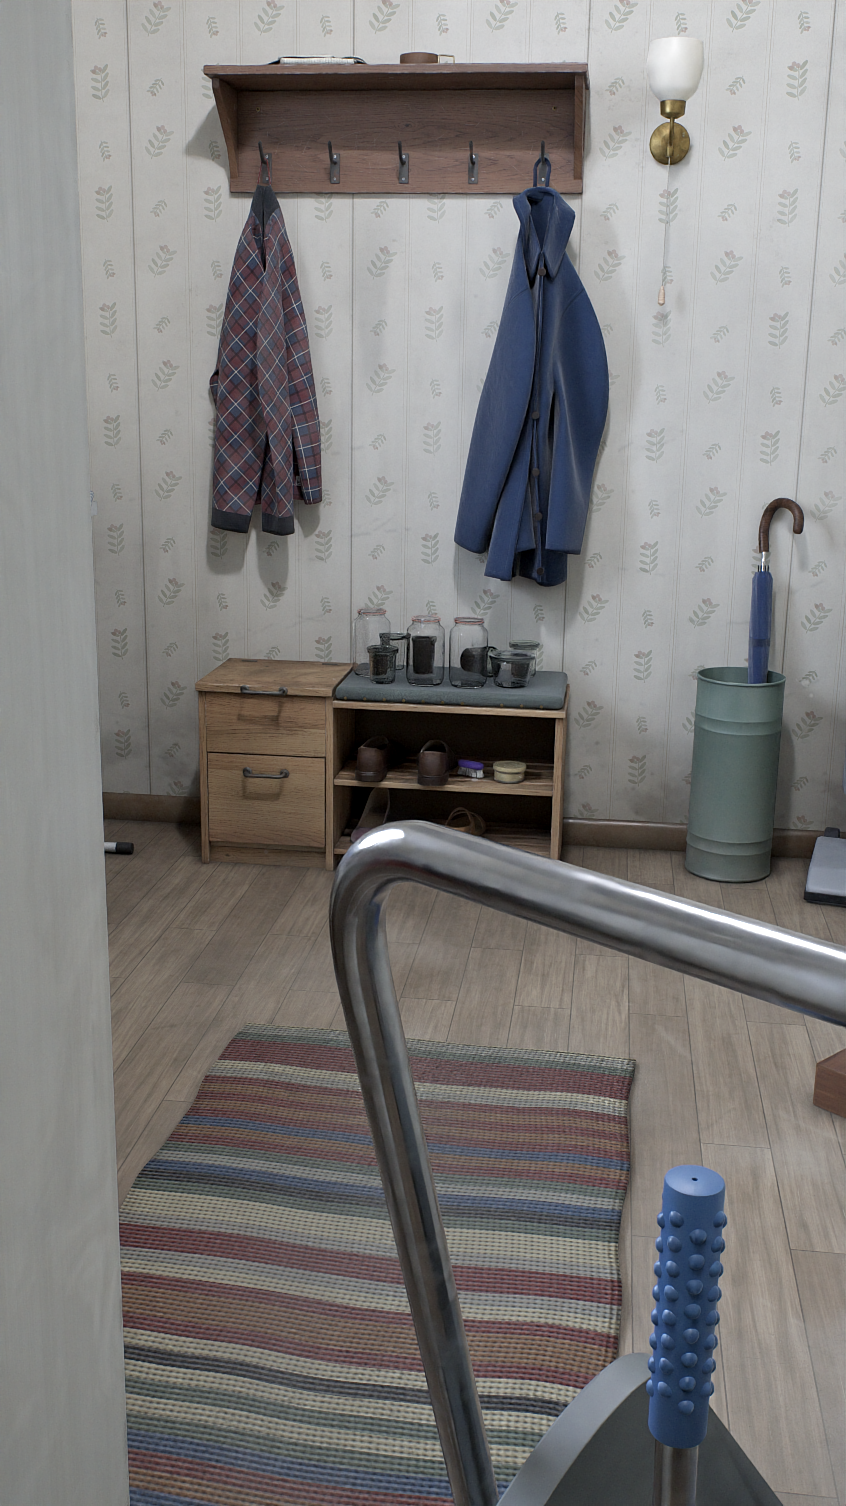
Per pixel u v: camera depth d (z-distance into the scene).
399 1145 0.580
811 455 3.441
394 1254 1.989
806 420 3.423
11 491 0.216
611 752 3.677
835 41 3.221
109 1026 0.272
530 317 3.276
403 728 3.707
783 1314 1.885
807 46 3.231
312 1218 2.070
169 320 3.555
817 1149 2.289
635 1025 2.712
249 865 3.542
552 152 3.335
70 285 0.235
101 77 3.437
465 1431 0.649
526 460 3.362
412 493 3.582
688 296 3.390
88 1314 0.268
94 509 3.588
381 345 3.505
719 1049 2.621
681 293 3.390
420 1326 0.625
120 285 3.549
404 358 3.506
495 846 0.474
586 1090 2.444
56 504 0.234
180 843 3.695
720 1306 1.899
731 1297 1.918
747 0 3.224
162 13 3.385
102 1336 0.277
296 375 3.470
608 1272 1.948
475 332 3.470
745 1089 2.476
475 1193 2.139
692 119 3.297
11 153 0.210
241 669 3.587
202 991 2.825
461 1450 0.654
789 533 3.491
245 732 3.454
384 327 3.494
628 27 3.267
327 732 3.428
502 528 3.407
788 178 3.301
